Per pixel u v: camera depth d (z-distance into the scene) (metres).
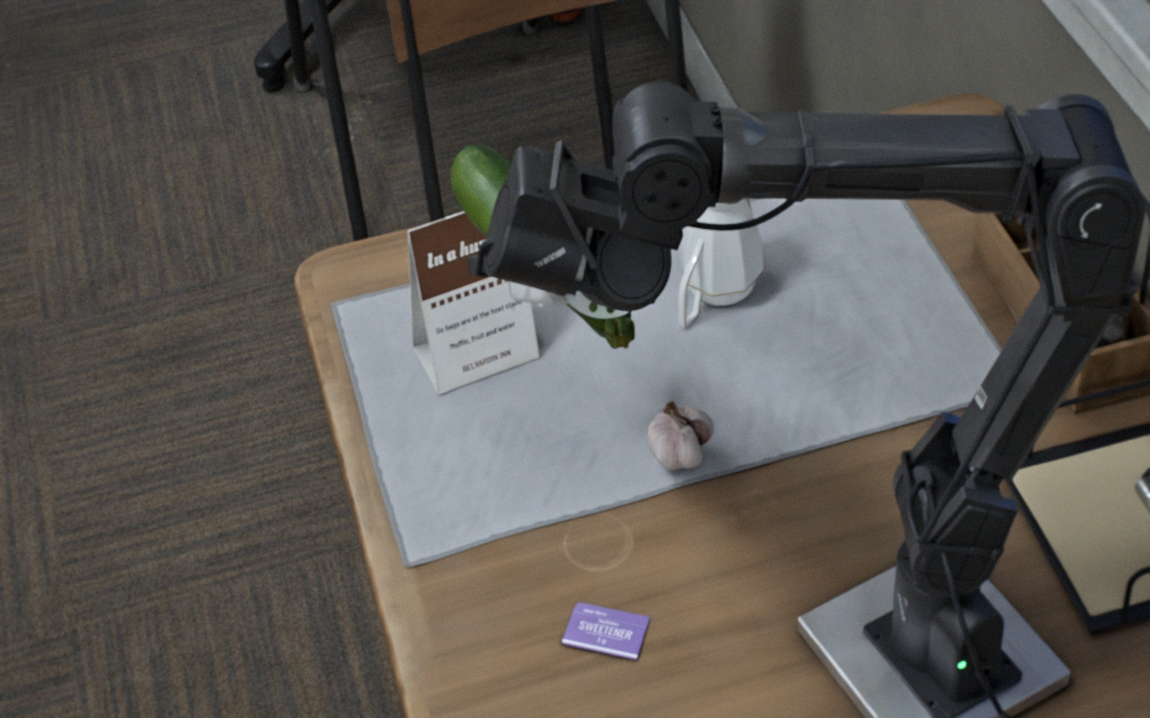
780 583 1.572
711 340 1.780
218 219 3.194
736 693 1.497
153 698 2.498
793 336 1.778
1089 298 1.252
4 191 3.278
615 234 1.236
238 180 3.266
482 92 3.410
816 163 1.185
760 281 1.835
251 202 3.222
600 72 3.110
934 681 1.467
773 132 1.201
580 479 1.665
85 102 3.451
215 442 2.825
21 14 3.666
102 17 3.644
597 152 3.270
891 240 1.867
